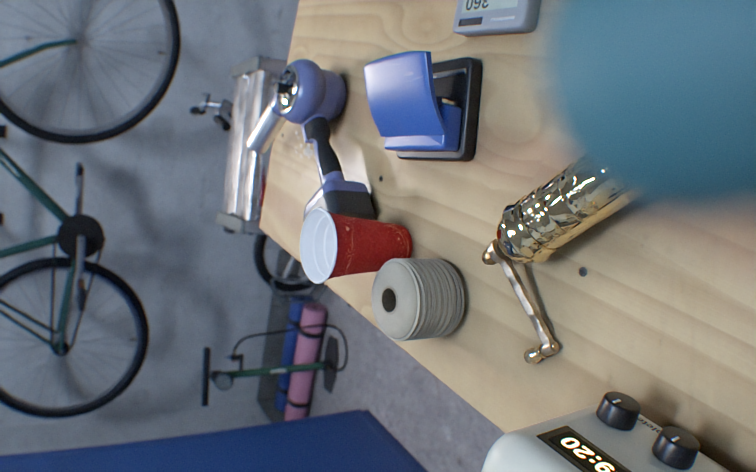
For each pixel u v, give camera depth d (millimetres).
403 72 527
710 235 352
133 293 1957
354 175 728
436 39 593
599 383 424
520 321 495
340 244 556
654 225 388
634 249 402
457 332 563
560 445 309
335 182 657
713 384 346
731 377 336
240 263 2546
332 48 783
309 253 616
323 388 2537
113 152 2058
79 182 1798
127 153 2091
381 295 552
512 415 499
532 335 483
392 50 661
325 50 800
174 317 2451
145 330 2027
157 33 1990
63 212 1721
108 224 2144
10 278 1680
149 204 2214
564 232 409
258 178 1303
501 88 515
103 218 2124
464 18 529
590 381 431
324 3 807
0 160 1547
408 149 577
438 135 533
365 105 708
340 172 689
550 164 468
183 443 1747
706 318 353
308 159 836
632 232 403
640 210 398
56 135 1623
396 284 533
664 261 381
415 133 556
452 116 528
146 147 2126
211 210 2378
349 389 2350
